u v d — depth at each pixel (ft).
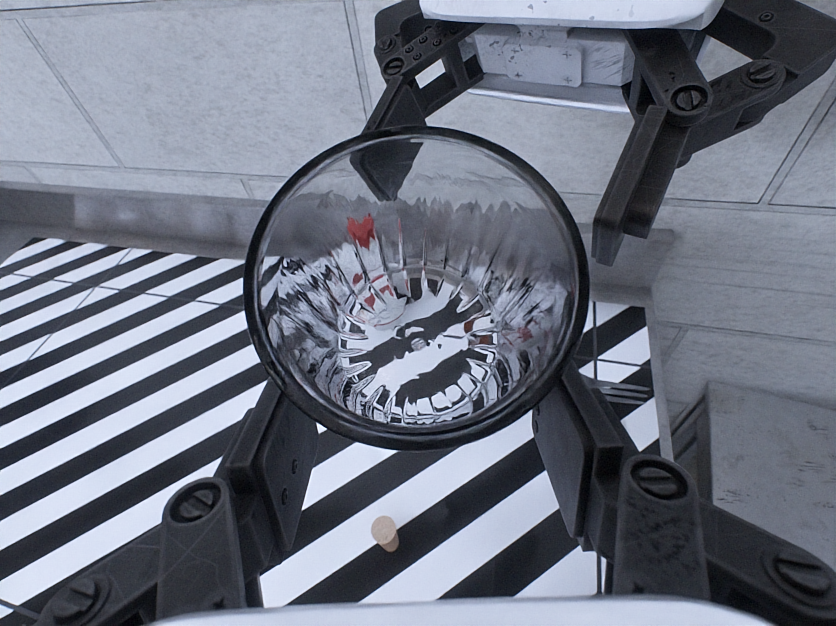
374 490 1.348
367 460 1.412
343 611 0.188
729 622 0.173
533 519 1.245
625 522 0.238
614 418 0.335
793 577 0.216
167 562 0.238
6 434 1.636
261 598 0.294
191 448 1.512
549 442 0.369
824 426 1.932
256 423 0.324
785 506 1.750
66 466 1.522
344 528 1.287
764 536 0.243
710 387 2.110
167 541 0.250
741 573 0.226
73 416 1.654
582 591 1.123
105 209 2.277
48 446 1.582
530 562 1.178
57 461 1.539
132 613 0.242
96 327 1.949
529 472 1.330
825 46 0.405
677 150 0.416
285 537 0.327
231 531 0.253
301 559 1.247
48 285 2.181
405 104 0.557
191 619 0.191
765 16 0.433
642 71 0.450
